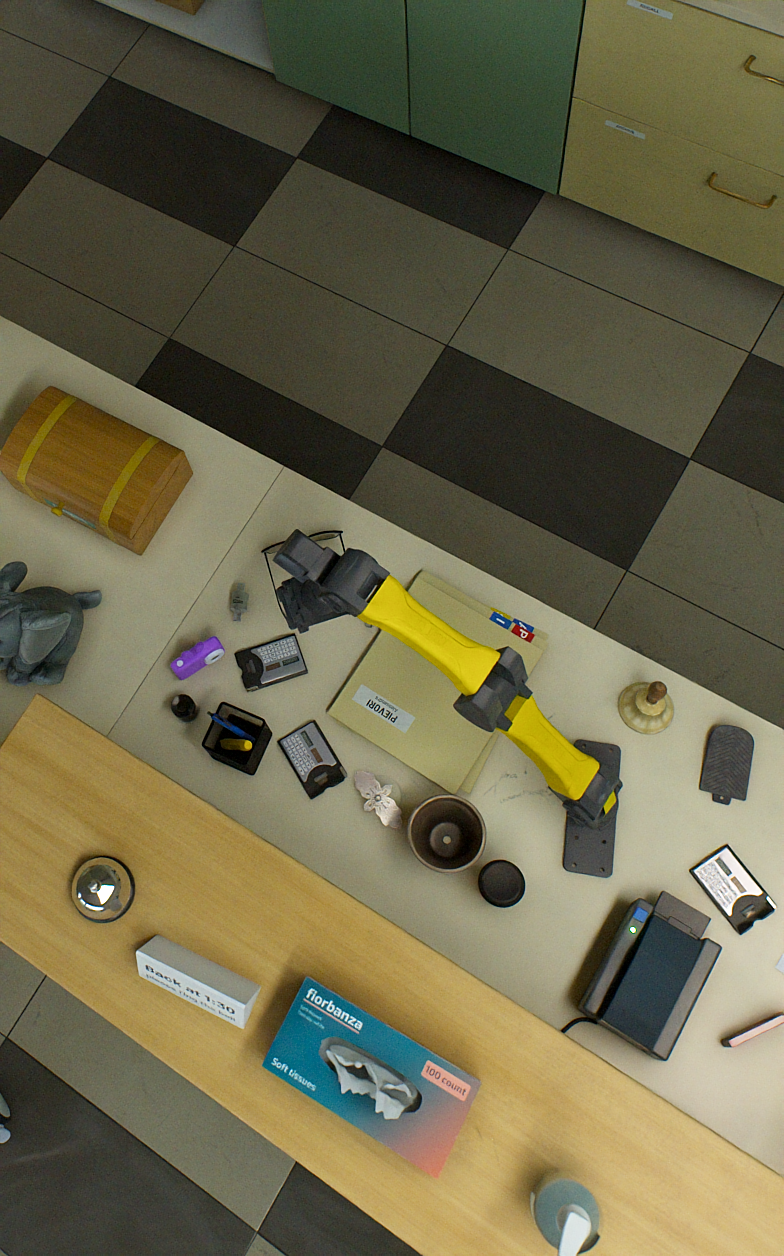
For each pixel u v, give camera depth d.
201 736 2.196
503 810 2.072
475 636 2.171
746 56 2.509
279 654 2.220
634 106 2.804
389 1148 1.548
